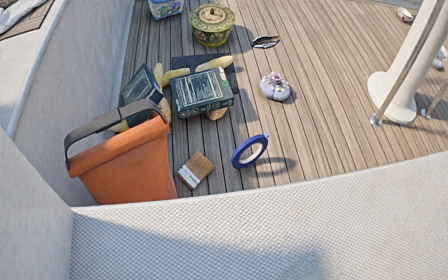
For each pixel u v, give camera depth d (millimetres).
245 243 254
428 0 644
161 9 1112
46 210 201
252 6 1272
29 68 380
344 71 1049
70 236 242
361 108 942
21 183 167
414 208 273
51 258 196
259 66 1029
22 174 170
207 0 1286
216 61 969
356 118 914
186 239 254
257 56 1061
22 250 155
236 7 1259
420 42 625
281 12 1259
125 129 809
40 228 187
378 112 880
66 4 513
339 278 234
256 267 241
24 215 166
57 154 482
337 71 1045
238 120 884
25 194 171
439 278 222
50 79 464
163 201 276
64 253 222
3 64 388
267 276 237
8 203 147
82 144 622
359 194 284
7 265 132
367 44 1178
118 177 470
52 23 454
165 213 267
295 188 287
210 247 250
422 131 900
